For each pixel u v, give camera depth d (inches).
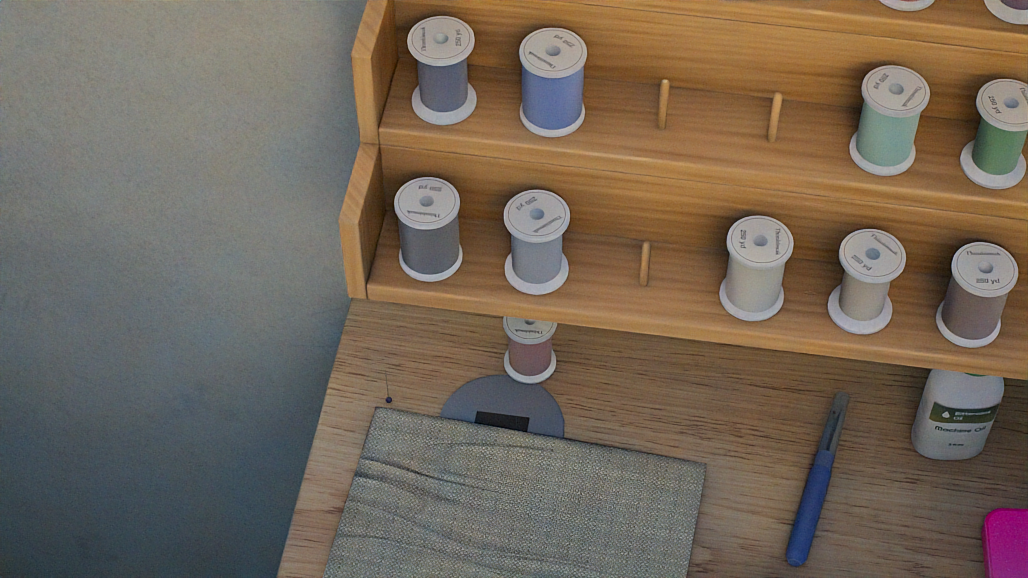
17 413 54.33
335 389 43.14
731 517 40.85
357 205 34.22
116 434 54.32
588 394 42.98
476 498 41.06
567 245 36.07
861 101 34.79
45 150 43.93
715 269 35.66
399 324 44.31
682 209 35.17
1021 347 34.40
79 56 40.99
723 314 34.98
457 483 41.31
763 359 43.54
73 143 43.54
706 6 33.51
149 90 41.54
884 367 43.35
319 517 40.97
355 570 39.85
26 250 47.44
